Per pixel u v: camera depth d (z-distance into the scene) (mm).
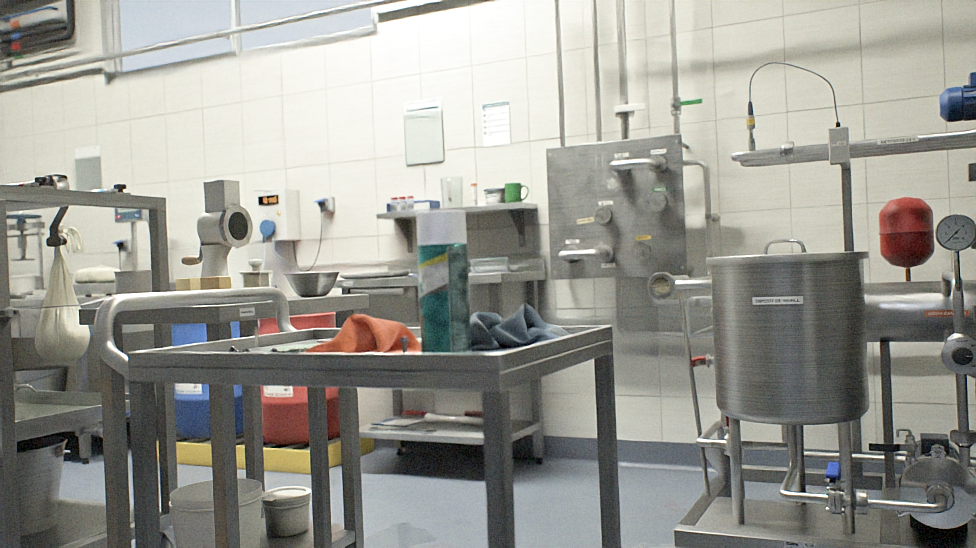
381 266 4412
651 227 3609
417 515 3210
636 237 3638
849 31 3432
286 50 4697
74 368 5418
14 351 5663
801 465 2623
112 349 1204
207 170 4908
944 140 2493
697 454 3727
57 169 5449
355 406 2403
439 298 1021
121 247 5120
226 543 1933
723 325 2429
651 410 3813
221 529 1939
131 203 2665
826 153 2710
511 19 4069
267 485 3777
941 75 3295
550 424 4024
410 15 4308
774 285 2298
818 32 3482
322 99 4551
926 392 3339
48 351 2705
